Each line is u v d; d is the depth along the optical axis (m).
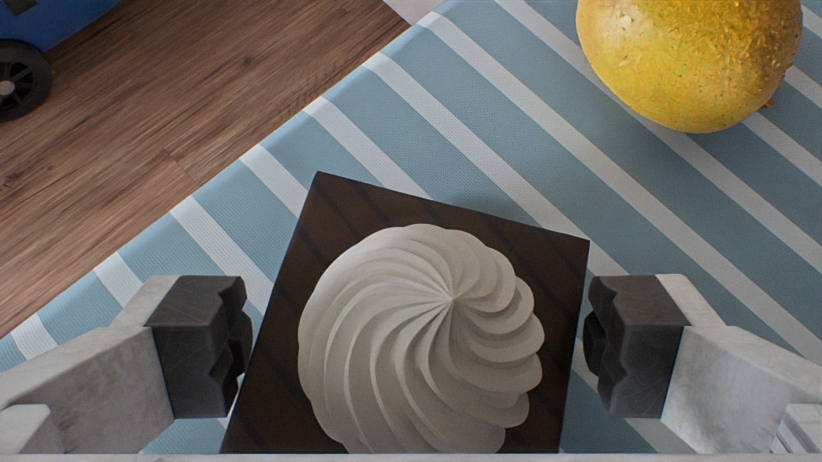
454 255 0.078
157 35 1.165
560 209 0.149
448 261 0.077
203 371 0.085
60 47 1.141
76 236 1.013
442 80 0.160
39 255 0.997
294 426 0.089
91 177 1.052
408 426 0.074
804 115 0.165
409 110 0.156
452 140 0.154
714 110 0.134
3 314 0.960
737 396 0.076
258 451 0.087
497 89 0.161
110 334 0.079
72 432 0.074
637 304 0.087
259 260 0.139
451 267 0.075
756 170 0.157
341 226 0.100
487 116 0.157
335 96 0.157
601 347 0.096
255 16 1.197
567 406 0.133
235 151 1.090
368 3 1.228
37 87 1.057
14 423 0.063
